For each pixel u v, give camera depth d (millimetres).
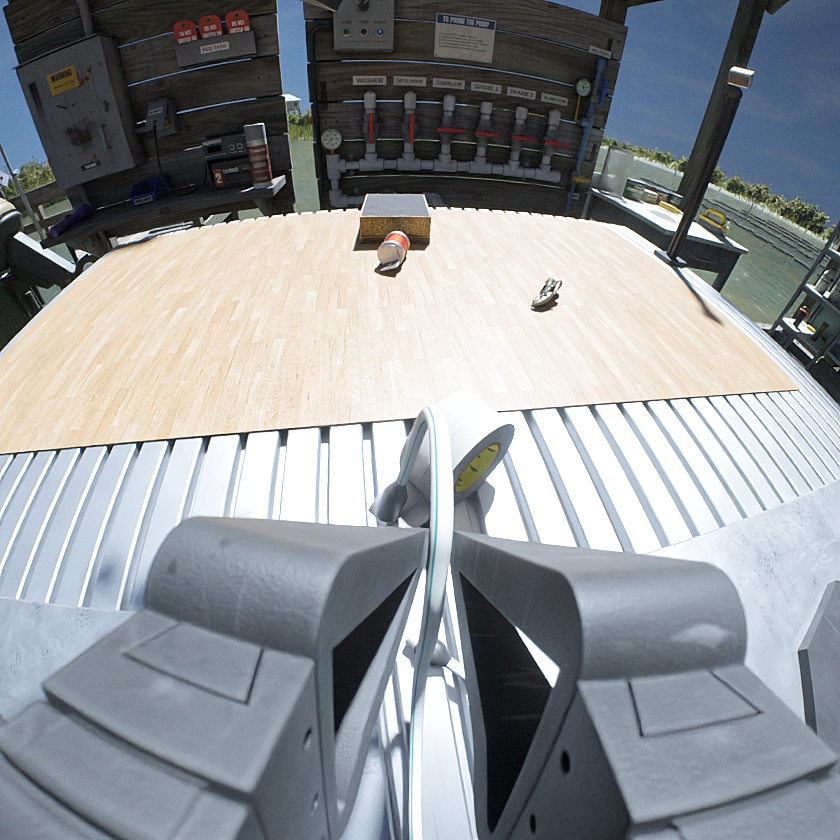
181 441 258
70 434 252
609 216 1219
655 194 1215
